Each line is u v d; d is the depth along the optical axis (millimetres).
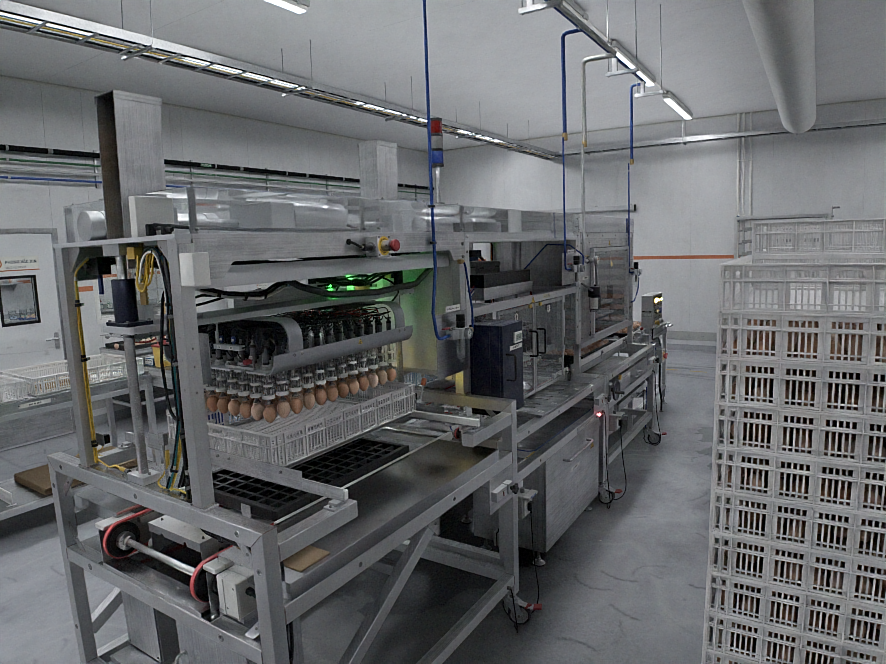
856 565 1362
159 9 4224
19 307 9578
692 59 5931
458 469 2340
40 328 5838
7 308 9423
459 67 6049
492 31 5030
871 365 1295
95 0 3983
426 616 2897
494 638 2709
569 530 3727
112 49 3941
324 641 2725
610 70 6293
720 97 7586
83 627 2176
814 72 5169
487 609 2535
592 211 9897
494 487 2538
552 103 7768
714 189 8910
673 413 6136
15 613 2945
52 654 2627
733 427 1563
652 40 5339
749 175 8625
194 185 7245
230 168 7604
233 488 2174
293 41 5076
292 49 5282
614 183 9713
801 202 8305
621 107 8094
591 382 3846
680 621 2759
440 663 2224
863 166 7837
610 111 8336
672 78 6647
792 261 2030
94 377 4350
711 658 1578
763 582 1477
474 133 7604
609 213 9822
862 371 1312
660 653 2545
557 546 3534
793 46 4010
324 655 2626
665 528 3688
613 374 4129
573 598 2996
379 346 2336
